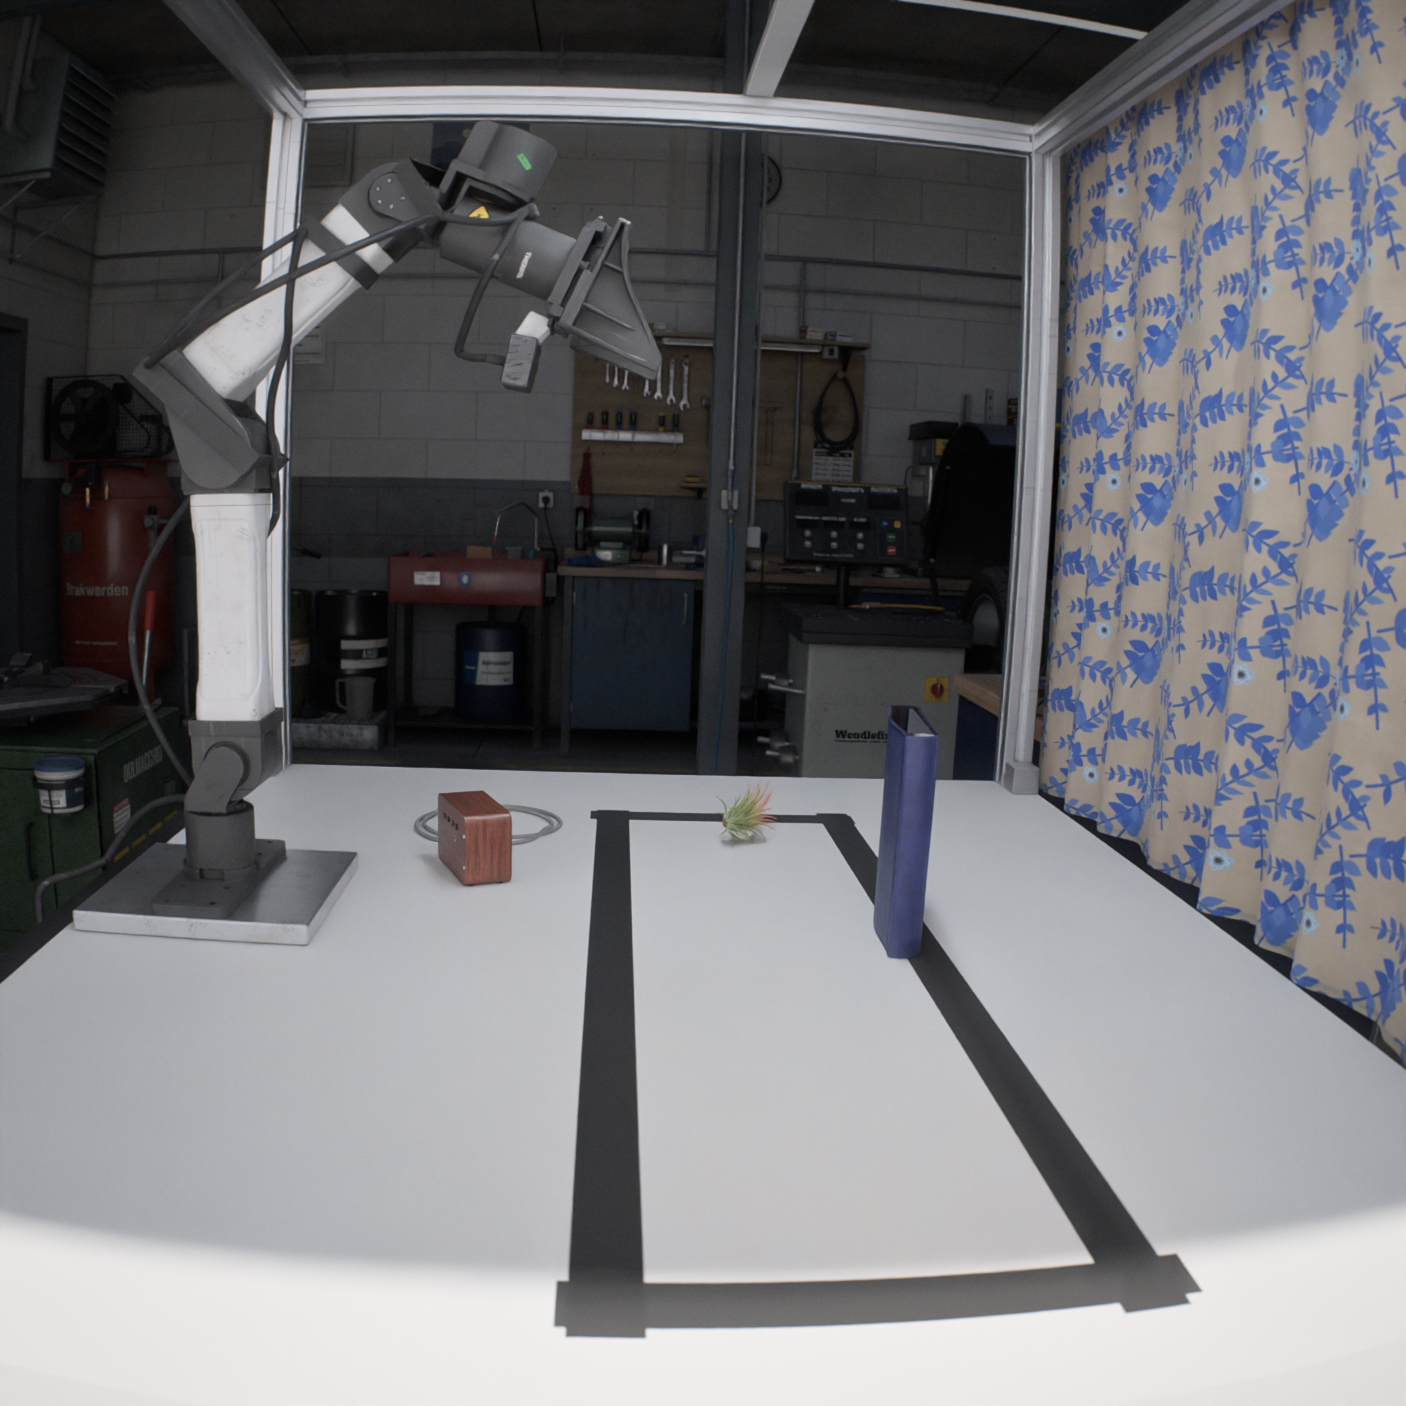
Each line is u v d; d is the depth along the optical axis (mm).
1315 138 871
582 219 5879
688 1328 501
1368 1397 410
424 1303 508
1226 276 1072
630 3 4935
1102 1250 557
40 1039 726
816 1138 679
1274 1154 641
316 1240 549
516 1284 528
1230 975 928
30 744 2775
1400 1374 421
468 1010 838
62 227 5316
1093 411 1440
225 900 949
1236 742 1051
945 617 3940
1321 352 902
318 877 1053
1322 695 928
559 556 6164
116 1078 689
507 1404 443
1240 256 1049
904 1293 528
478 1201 598
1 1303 452
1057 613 1535
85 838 2795
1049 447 1509
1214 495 1120
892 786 985
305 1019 803
